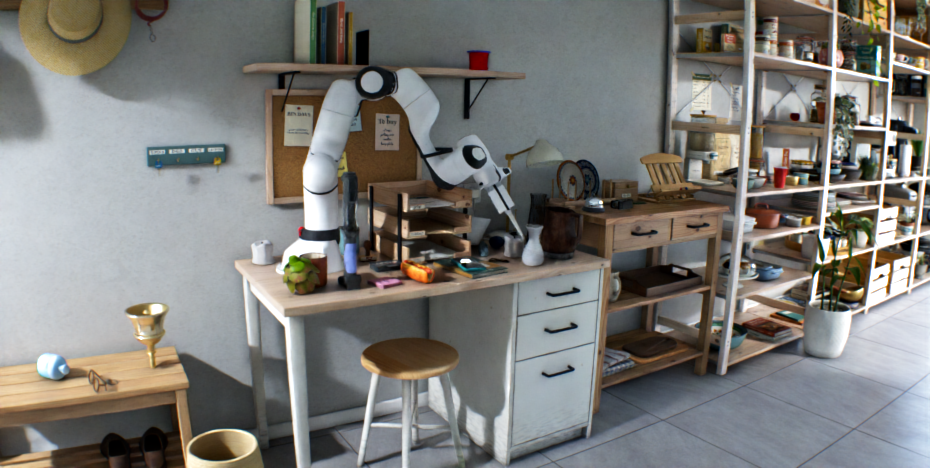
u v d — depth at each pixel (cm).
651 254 330.3
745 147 287.3
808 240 351.7
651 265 330.8
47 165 185.5
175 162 206.9
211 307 222.2
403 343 226.2
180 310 216.3
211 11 205.9
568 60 289.1
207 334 222.7
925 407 255.9
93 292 199.2
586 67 295.3
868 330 363.6
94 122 191.7
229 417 231.3
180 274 214.6
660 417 264.4
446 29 254.2
